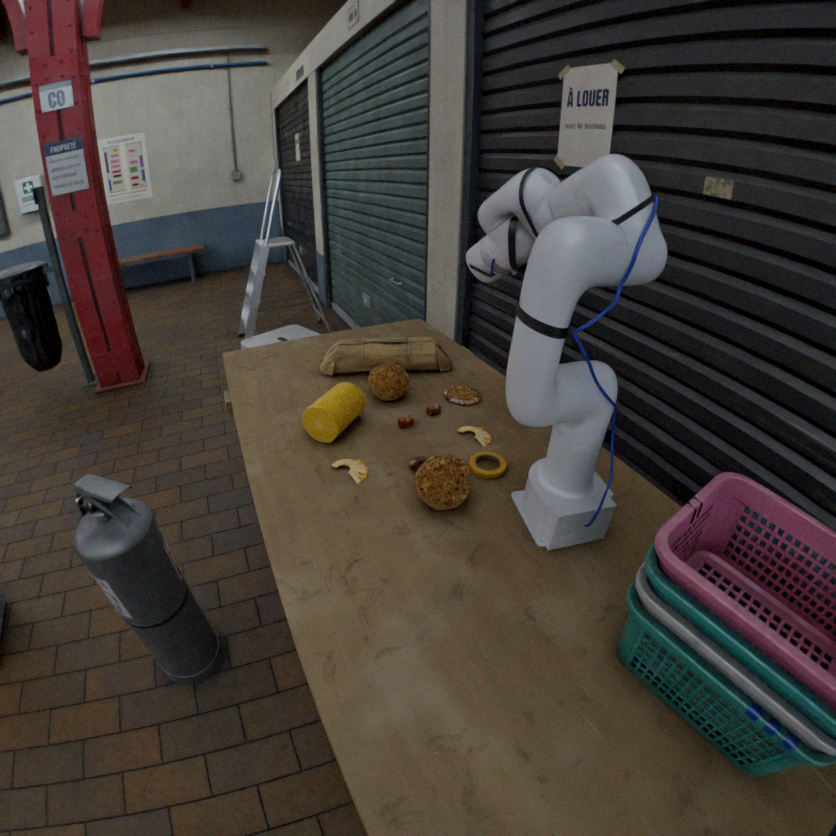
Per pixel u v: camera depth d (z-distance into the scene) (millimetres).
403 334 1420
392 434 926
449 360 1194
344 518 715
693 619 361
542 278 436
